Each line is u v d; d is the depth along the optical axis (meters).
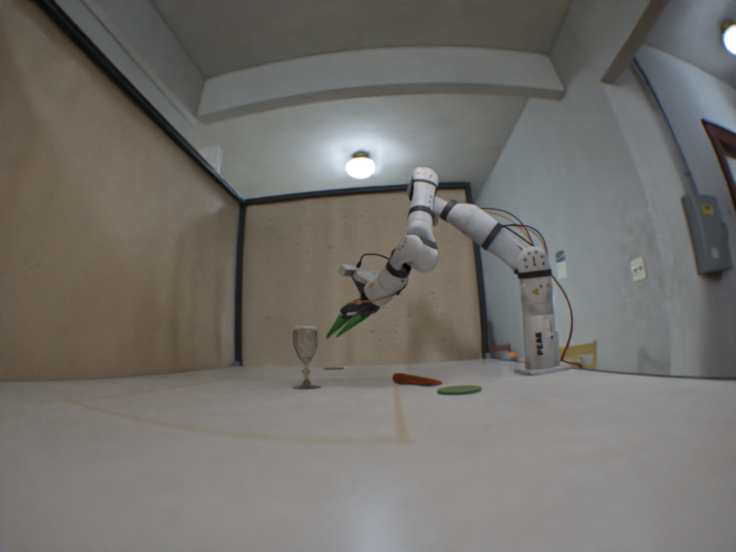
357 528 0.158
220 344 1.544
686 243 1.104
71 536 0.093
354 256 1.738
